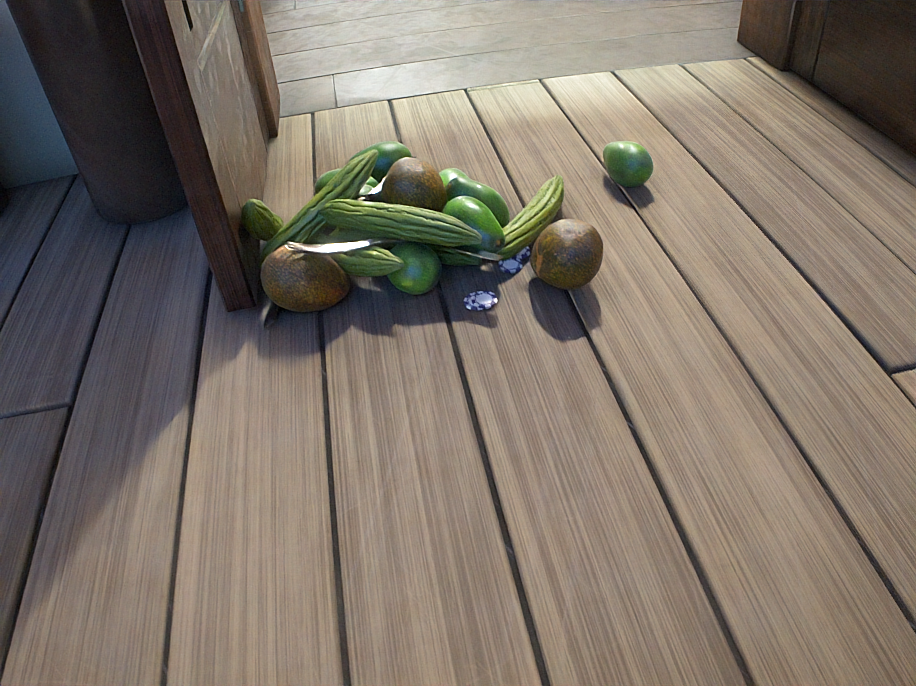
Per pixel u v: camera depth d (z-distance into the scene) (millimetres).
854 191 886
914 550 501
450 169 872
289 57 1410
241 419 659
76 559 550
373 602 510
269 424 652
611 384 666
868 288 735
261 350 731
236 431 648
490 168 984
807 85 1147
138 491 601
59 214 995
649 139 1021
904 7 889
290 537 558
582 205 894
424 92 1207
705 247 810
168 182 923
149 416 670
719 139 1010
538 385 665
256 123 984
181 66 585
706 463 582
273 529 565
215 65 737
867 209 853
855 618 467
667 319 721
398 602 509
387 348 718
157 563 545
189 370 716
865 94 1007
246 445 635
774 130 1027
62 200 1037
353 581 525
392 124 1119
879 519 524
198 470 616
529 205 840
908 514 525
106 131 841
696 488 564
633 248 817
